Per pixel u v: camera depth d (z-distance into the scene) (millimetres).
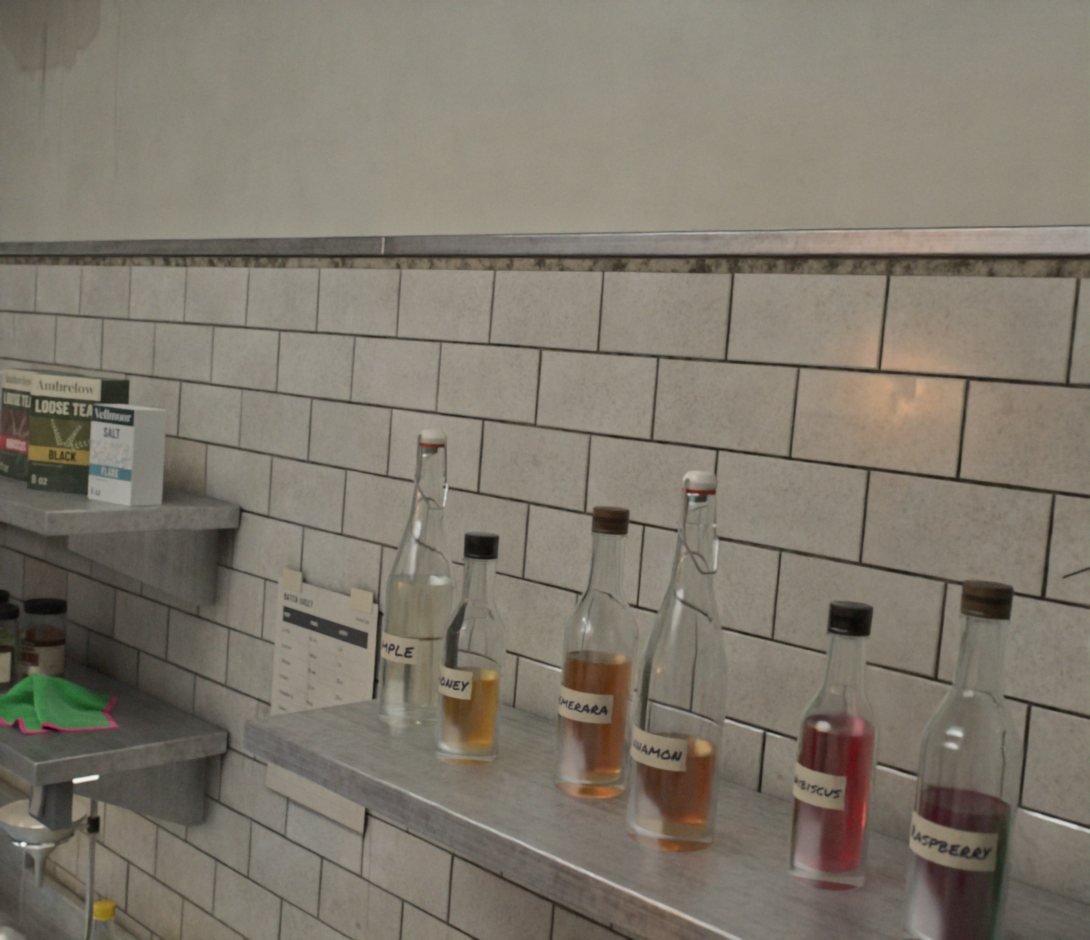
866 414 1086
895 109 1065
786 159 1139
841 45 1100
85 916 1886
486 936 1412
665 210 1233
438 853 1466
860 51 1087
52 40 2107
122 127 1951
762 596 1159
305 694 1627
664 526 1237
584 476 1307
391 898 1524
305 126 1630
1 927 2108
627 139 1264
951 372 1033
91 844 1875
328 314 1600
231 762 1758
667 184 1231
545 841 1001
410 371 1493
